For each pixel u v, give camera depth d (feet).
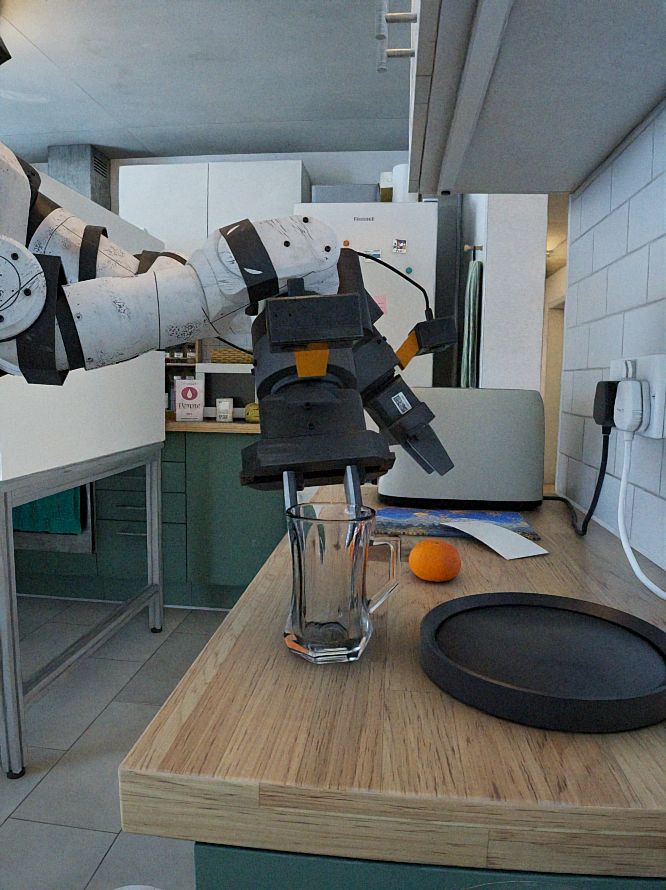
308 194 10.138
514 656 1.340
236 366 9.439
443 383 10.523
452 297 10.353
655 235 2.323
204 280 1.671
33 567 9.648
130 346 1.632
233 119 9.024
